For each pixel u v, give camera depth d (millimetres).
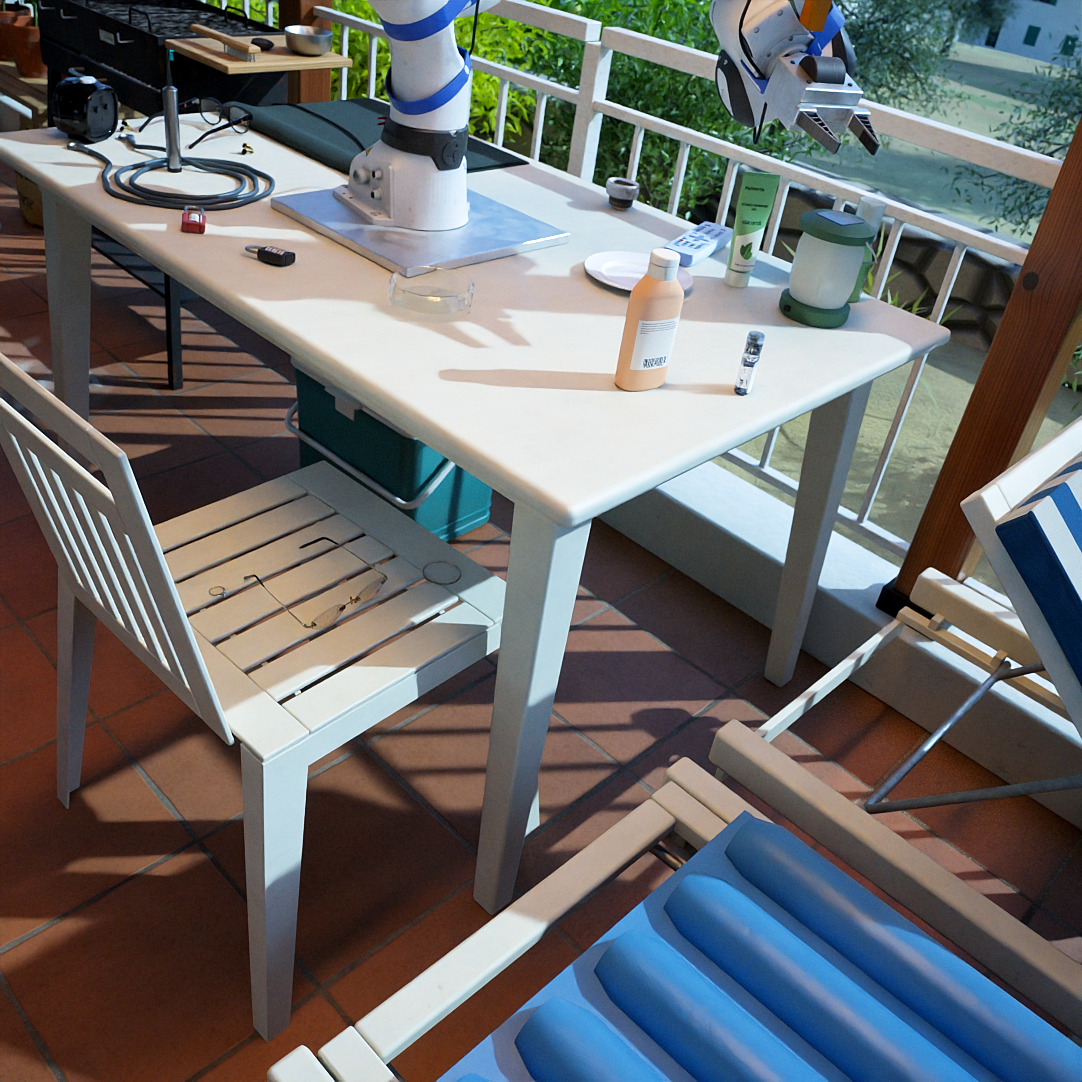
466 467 1153
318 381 2011
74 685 1372
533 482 997
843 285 1396
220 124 1883
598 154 3263
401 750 1645
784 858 1052
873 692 1897
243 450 2312
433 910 1413
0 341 2587
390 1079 903
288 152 1787
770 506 2121
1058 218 1441
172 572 1249
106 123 1707
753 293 1504
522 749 1256
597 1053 853
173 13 2387
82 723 1426
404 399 1100
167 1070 1185
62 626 1281
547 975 1354
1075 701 1005
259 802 1061
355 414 1963
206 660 1133
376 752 1635
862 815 1231
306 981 1302
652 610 2029
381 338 1214
